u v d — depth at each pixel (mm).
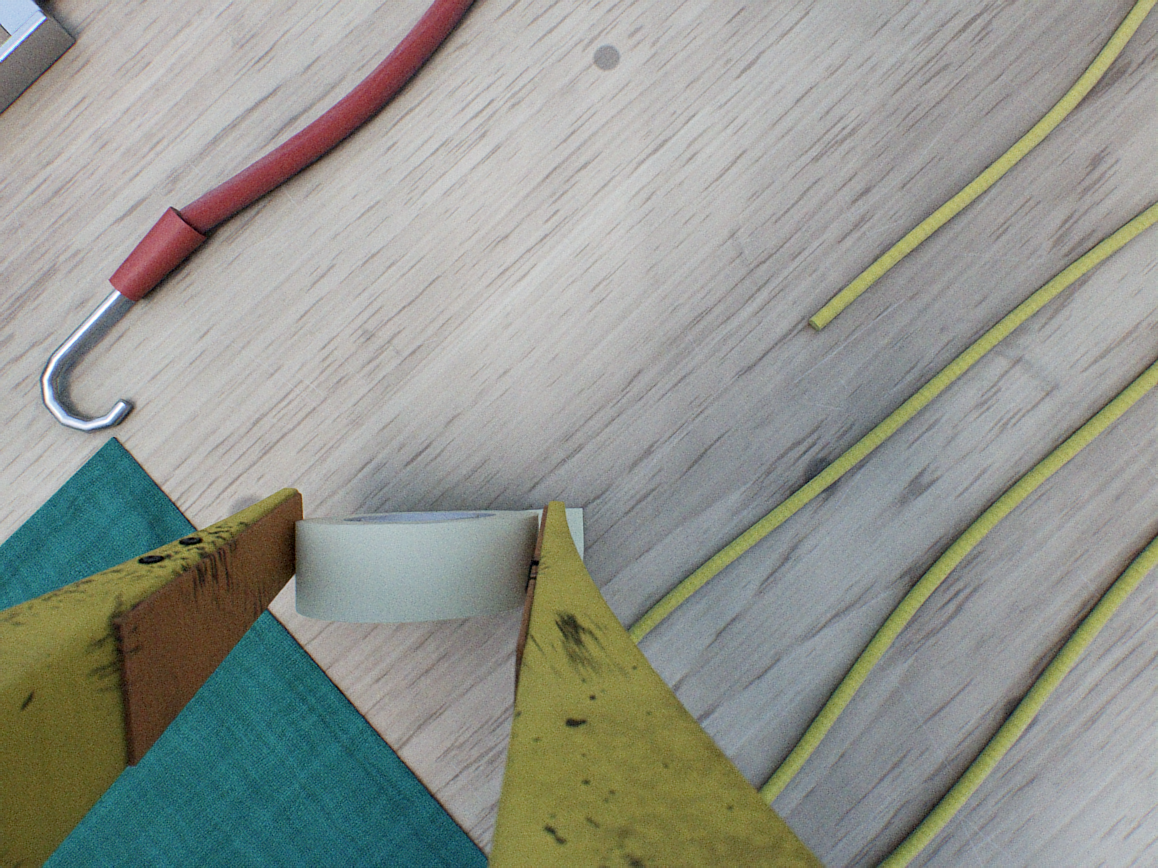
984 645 191
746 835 66
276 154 202
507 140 206
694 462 198
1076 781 188
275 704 200
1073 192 196
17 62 208
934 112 200
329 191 209
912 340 197
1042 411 194
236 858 199
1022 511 192
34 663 91
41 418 210
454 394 203
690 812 69
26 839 89
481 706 198
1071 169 197
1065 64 198
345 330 206
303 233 208
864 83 201
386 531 147
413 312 205
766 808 70
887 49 201
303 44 212
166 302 210
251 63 212
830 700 190
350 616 147
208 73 213
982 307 196
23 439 210
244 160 211
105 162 213
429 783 198
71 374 210
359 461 204
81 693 98
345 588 148
